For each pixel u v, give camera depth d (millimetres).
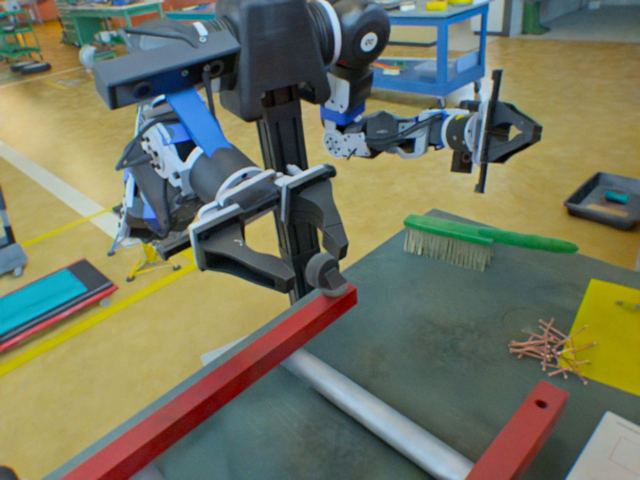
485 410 578
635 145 3009
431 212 991
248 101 700
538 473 506
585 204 2475
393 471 526
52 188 3489
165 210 497
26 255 2538
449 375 629
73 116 5180
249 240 2555
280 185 427
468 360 647
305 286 945
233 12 663
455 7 3676
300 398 624
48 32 13261
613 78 4197
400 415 548
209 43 421
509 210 2517
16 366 1921
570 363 623
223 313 2062
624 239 2189
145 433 526
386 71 4248
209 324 2011
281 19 673
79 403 1722
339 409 603
